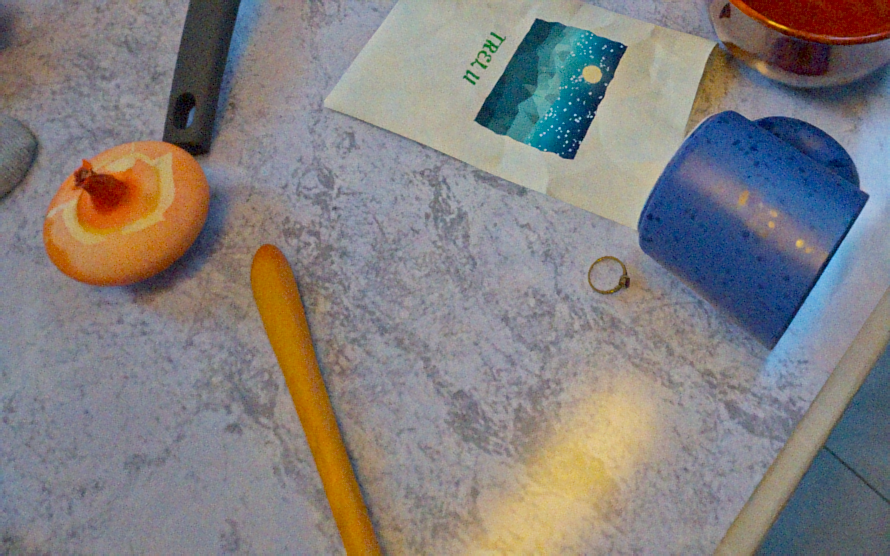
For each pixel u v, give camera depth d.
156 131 0.439
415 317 0.380
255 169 0.426
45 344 0.371
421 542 0.326
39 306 0.381
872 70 0.428
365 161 0.429
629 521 0.331
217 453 0.344
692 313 0.383
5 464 0.341
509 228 0.407
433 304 0.384
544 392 0.361
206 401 0.357
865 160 0.433
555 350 0.372
